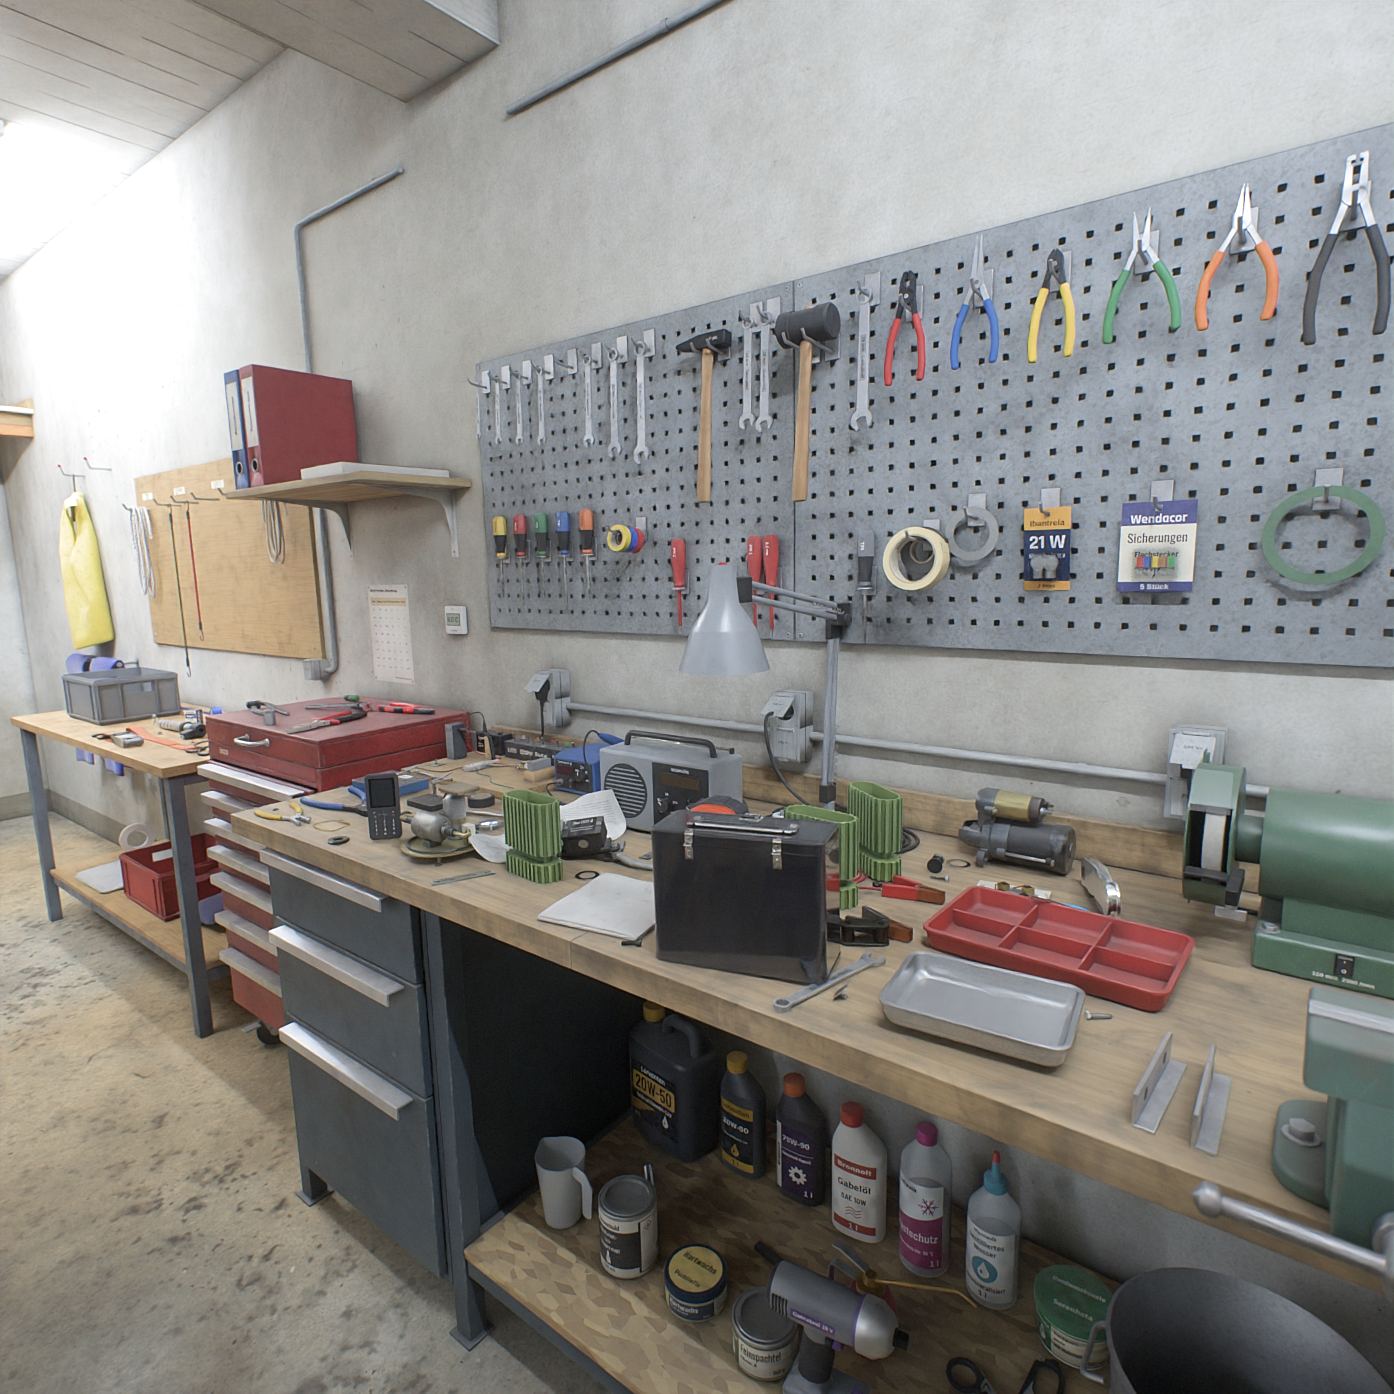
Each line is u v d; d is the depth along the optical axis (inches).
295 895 64.50
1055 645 51.57
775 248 60.25
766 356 59.74
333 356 97.21
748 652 47.08
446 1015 54.84
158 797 151.69
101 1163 77.83
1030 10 48.15
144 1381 56.67
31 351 161.01
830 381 58.44
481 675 88.23
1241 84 42.73
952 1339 49.99
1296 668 44.65
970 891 45.41
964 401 52.95
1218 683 46.96
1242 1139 27.29
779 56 58.04
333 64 76.49
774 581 62.63
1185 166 44.65
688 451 66.86
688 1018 76.29
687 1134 64.77
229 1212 71.48
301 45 73.62
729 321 62.84
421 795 69.40
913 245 54.12
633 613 72.92
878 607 58.53
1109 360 47.63
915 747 58.08
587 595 76.11
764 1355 47.36
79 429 150.90
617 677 75.93
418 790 72.46
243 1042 97.33
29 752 128.54
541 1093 64.65
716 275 63.62
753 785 67.22
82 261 139.43
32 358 161.20
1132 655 48.99
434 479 81.43
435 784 68.19
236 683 125.14
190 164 112.03
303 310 98.81
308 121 93.87
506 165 75.74
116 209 128.39
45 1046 97.49
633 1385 47.84
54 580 171.38
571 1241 57.92
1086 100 47.05
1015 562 52.37
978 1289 52.14
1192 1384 41.27
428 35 72.68
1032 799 50.13
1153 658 48.81
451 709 90.84
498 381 77.67
